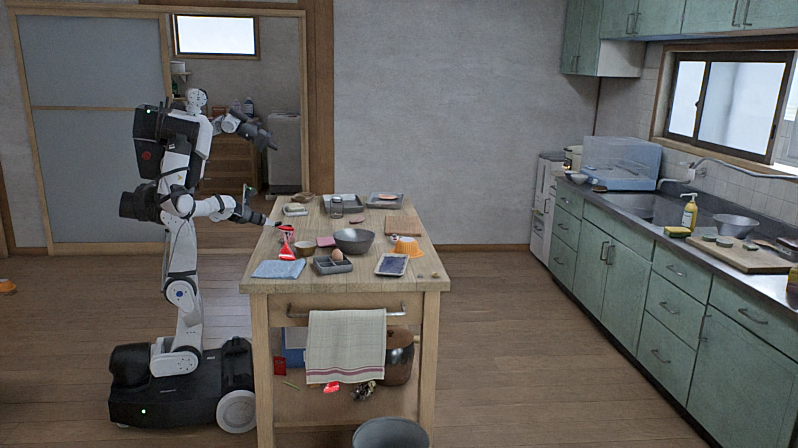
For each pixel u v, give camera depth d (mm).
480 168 4846
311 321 2022
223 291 4068
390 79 4551
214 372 2725
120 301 3861
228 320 3630
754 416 2211
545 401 2859
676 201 3535
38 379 2928
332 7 4337
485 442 2540
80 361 3107
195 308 2528
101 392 2831
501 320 3735
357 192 4802
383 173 4775
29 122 4341
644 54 4027
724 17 2665
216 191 6790
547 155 4725
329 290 2077
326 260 2259
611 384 3026
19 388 2846
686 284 2645
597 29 3980
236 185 6768
